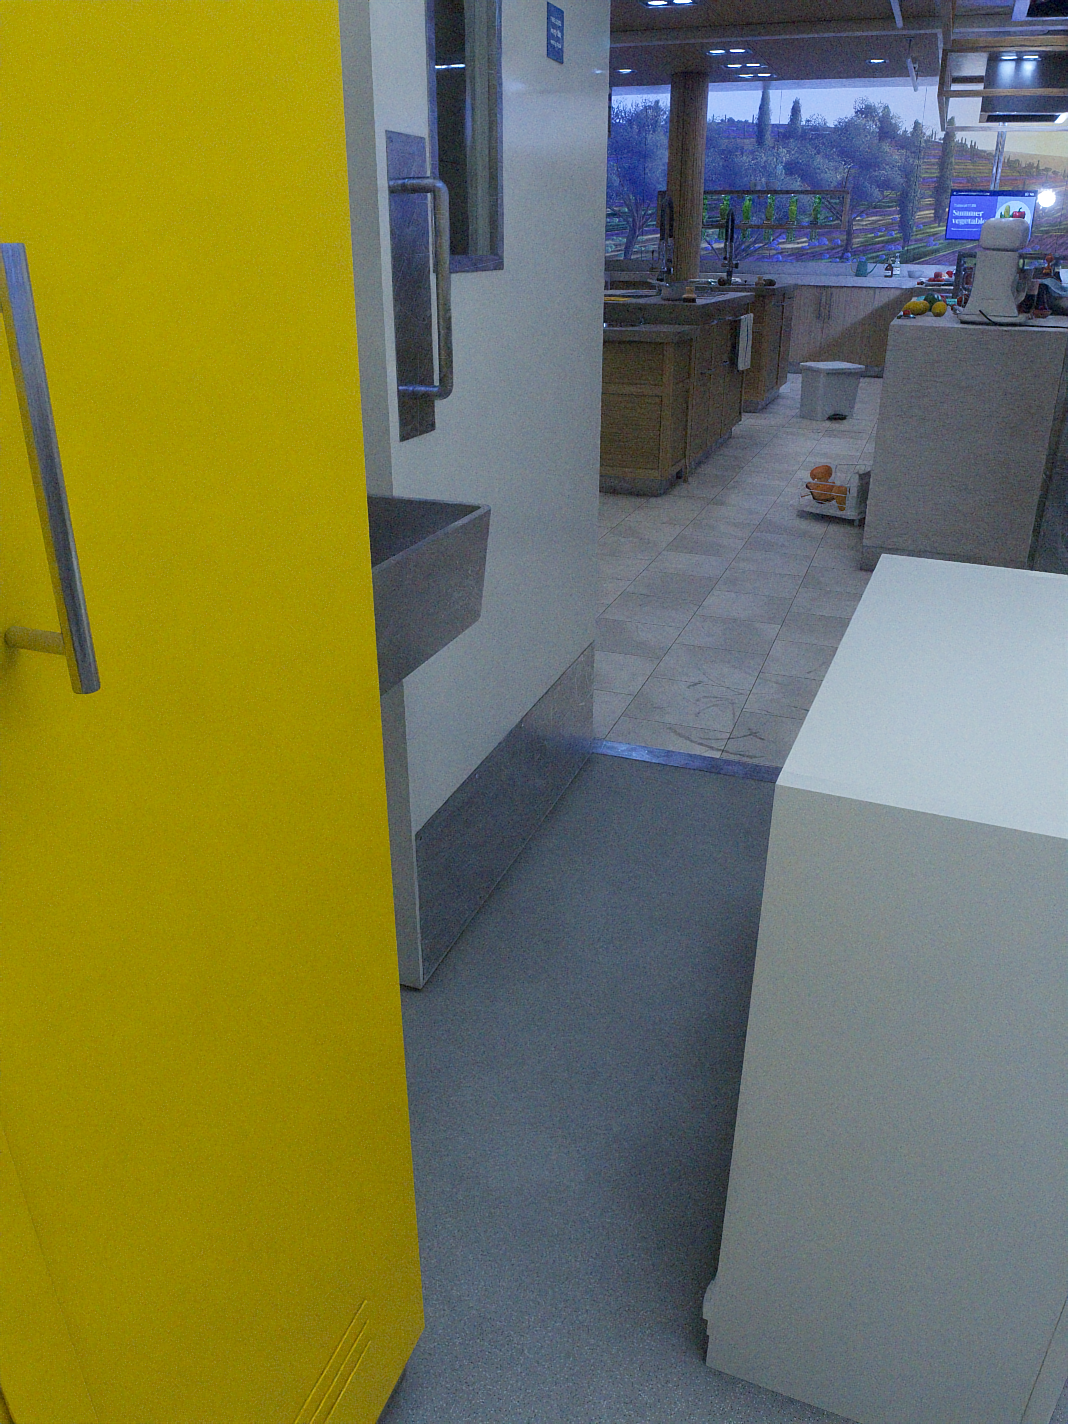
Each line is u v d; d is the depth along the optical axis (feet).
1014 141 30.125
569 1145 4.819
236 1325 2.374
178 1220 2.095
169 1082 2.003
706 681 9.942
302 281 2.026
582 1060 5.330
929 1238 3.182
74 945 1.701
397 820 5.364
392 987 2.937
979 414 12.123
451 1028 5.548
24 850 1.569
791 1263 3.456
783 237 33.403
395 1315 3.333
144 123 1.567
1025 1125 2.890
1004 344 11.741
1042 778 2.822
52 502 1.345
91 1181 1.821
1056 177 30.107
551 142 5.748
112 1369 1.948
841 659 3.631
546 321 6.089
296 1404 2.733
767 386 25.925
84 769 1.666
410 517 4.192
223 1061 2.173
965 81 28.671
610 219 35.058
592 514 7.520
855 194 32.180
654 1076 5.226
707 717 9.191
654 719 9.151
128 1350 1.989
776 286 25.078
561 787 7.773
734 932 6.326
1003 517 12.473
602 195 6.697
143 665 1.764
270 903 2.261
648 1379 3.791
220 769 2.017
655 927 6.374
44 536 1.366
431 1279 4.175
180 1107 2.049
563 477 6.794
